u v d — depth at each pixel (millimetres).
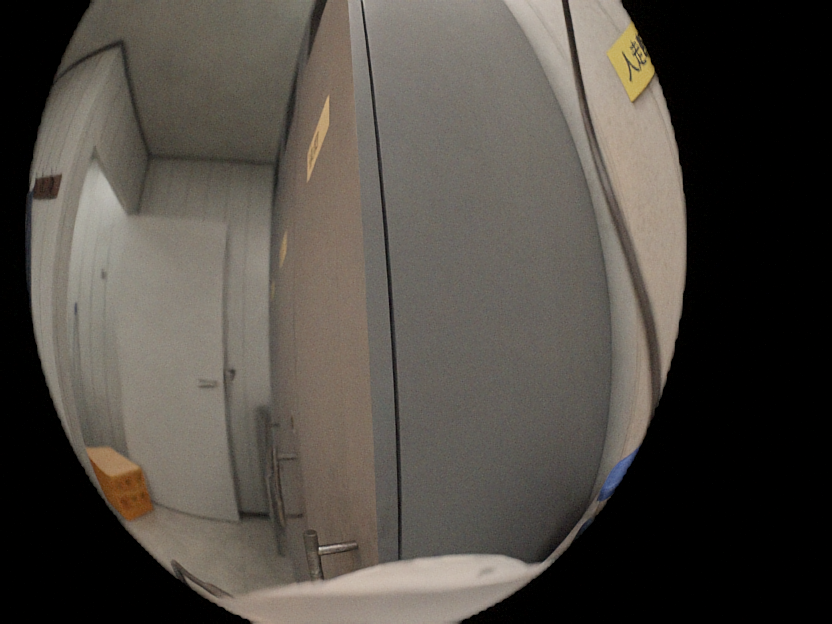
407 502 153
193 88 1638
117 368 1470
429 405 179
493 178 266
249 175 2445
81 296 1529
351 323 210
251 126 2092
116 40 1000
